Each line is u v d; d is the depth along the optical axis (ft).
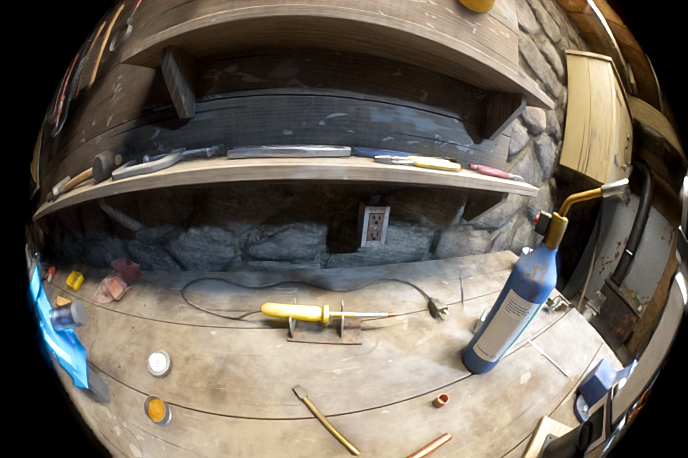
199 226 1.486
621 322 2.307
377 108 1.317
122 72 0.549
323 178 0.964
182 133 1.037
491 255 2.324
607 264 4.395
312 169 0.932
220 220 1.495
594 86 1.084
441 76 1.283
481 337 0.976
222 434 0.552
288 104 1.174
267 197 1.504
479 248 2.316
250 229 1.620
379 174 1.020
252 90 1.067
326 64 1.105
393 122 1.386
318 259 1.944
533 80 1.563
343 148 1.152
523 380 0.900
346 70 1.152
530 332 1.262
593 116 1.307
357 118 1.321
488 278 1.912
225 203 1.427
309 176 0.944
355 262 1.979
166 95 0.864
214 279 1.524
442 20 1.046
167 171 0.753
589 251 4.038
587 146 1.549
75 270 0.830
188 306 1.211
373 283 1.756
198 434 0.488
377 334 1.300
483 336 0.962
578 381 0.712
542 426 0.518
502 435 0.600
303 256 1.825
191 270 1.585
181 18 0.578
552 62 1.396
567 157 1.916
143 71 0.670
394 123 1.391
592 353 0.871
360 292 1.646
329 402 0.861
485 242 2.338
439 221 1.966
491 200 1.541
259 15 0.535
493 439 0.596
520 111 1.162
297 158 1.033
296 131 1.268
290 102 1.171
